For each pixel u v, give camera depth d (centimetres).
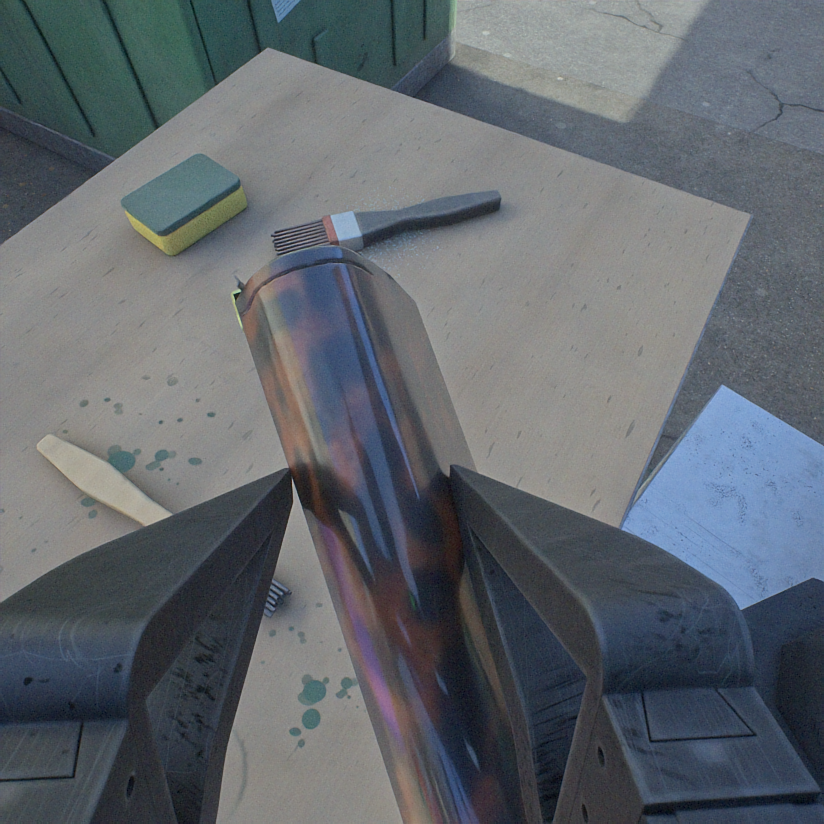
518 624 11.1
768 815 5.9
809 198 170.3
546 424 44.5
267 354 13.5
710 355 140.9
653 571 8.1
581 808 7.7
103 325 49.8
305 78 69.3
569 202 57.7
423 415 14.4
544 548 9.0
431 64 198.6
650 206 57.3
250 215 56.9
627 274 52.6
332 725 34.0
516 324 49.6
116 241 55.1
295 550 39.5
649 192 58.4
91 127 159.0
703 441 64.8
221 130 64.1
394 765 12.7
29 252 54.4
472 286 51.9
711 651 7.0
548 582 8.4
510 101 196.4
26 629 6.6
